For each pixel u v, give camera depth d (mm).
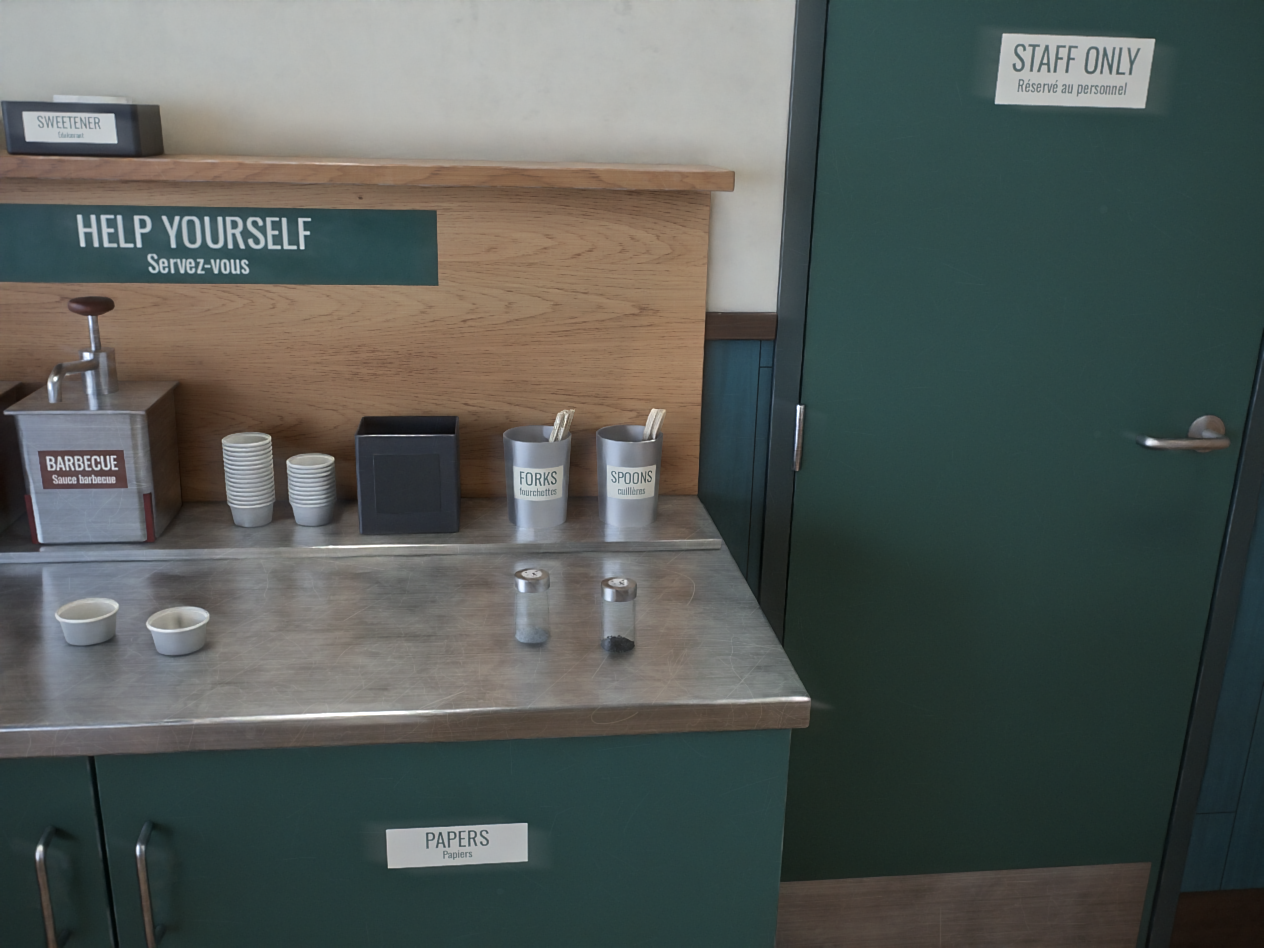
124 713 1083
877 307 1664
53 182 1471
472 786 1147
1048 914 2037
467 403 1621
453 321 1584
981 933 2032
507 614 1318
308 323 1562
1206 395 1769
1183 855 2028
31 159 1317
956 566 1807
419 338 1586
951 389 1716
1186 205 1673
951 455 1749
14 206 1473
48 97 1455
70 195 1478
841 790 1908
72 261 1502
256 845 1138
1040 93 1598
